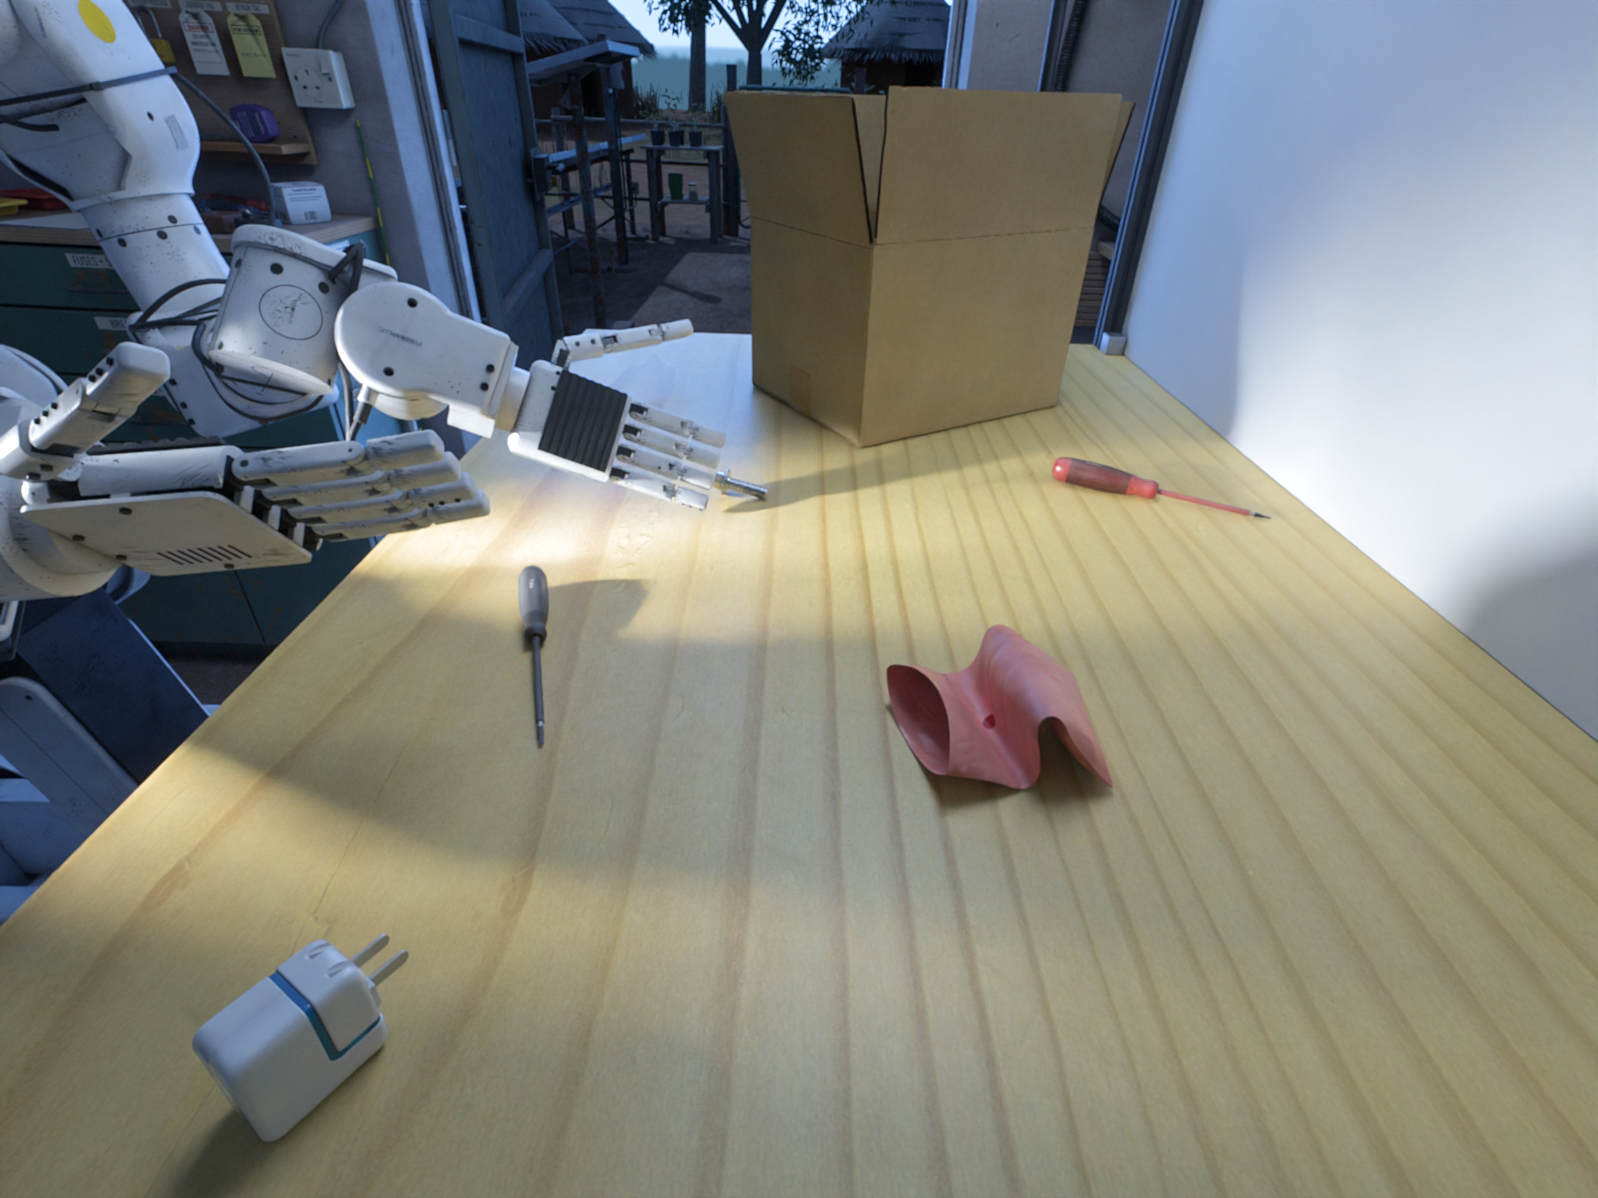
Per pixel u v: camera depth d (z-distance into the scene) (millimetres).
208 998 330
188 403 722
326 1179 278
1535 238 540
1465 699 519
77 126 697
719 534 684
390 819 410
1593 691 491
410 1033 319
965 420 921
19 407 368
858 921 367
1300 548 690
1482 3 591
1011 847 405
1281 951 361
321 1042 287
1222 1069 316
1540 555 527
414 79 1558
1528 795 448
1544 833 425
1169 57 1032
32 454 308
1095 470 769
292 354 563
